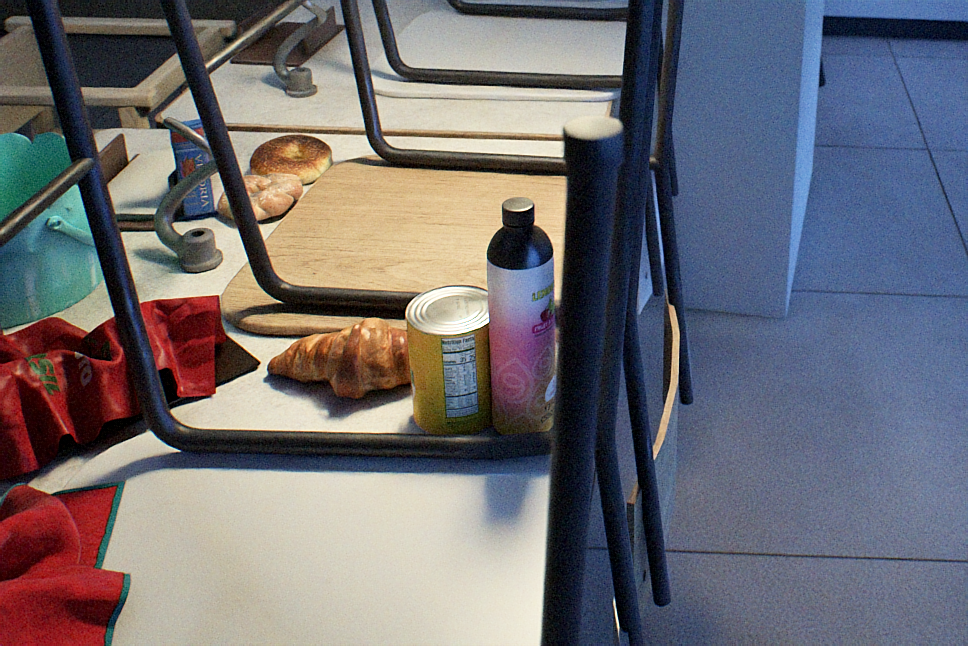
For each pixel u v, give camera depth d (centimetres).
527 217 89.4
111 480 88.1
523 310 90.5
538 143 151.6
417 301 96.6
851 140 342.1
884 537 190.7
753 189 240.6
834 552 187.1
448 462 91.3
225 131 103.5
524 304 90.3
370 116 138.7
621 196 84.9
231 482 88.4
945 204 305.1
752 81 232.2
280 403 99.4
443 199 133.3
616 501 93.4
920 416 220.9
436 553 82.3
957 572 184.0
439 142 150.8
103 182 84.7
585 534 50.9
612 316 87.8
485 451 90.4
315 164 139.0
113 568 80.0
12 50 192.0
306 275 116.7
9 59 191.2
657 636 170.2
